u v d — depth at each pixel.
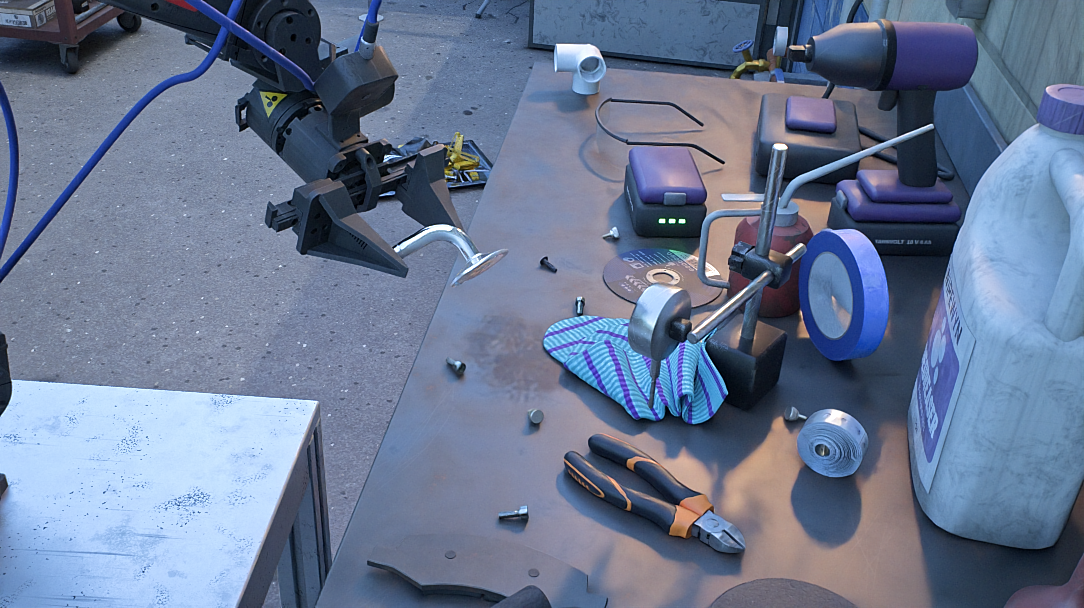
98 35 4.335
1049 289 0.741
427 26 4.645
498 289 1.080
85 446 0.845
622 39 4.341
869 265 0.931
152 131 3.549
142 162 3.343
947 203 1.162
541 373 0.958
